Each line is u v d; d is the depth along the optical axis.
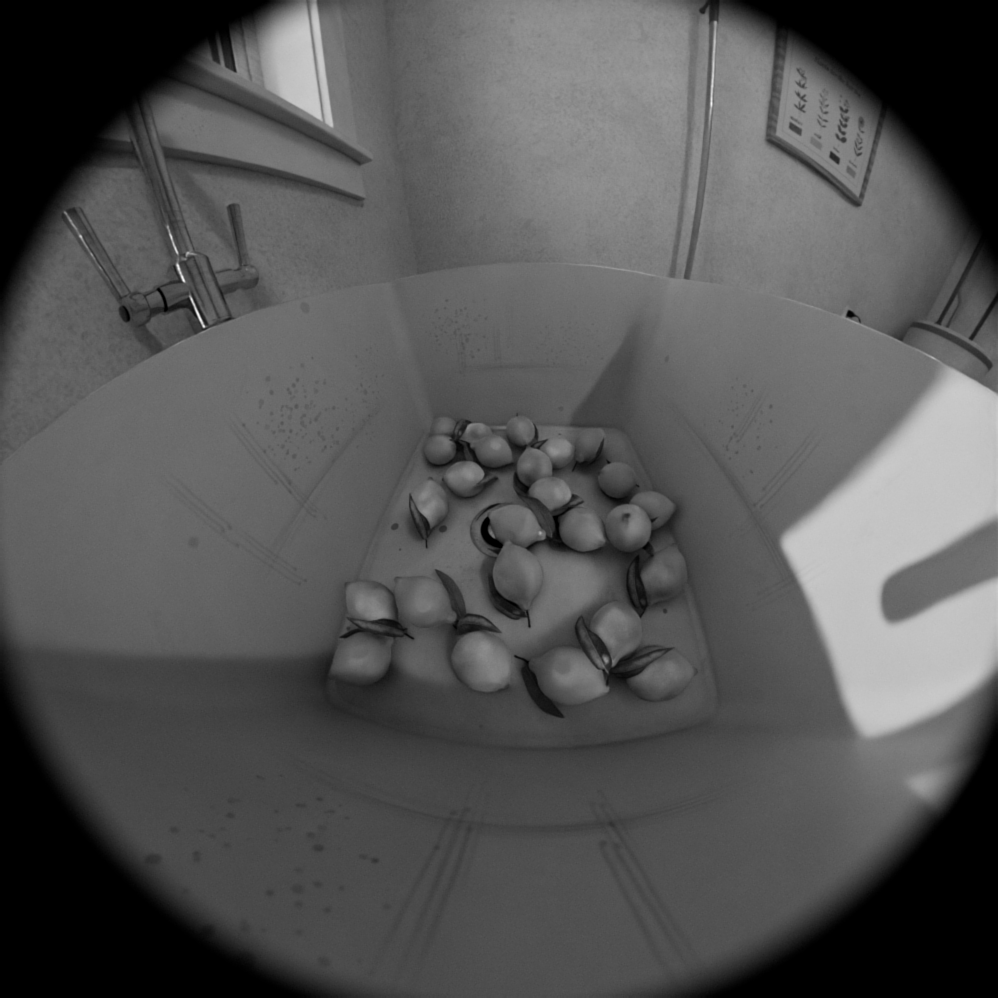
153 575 0.055
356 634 0.189
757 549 0.152
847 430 0.071
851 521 0.069
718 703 0.143
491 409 0.467
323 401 0.217
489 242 0.534
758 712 0.097
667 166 0.270
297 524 0.186
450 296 0.316
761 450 0.152
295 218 0.165
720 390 0.199
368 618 0.200
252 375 0.128
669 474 0.309
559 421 0.477
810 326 0.081
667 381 0.303
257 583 0.134
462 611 0.248
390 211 0.371
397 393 0.377
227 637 0.096
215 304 0.093
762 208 0.252
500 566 0.233
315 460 0.212
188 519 0.084
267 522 0.152
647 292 0.282
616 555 0.286
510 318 0.341
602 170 0.328
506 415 0.475
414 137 0.256
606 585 0.260
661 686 0.143
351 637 0.184
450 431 0.423
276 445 0.162
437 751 0.127
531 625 0.236
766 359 0.132
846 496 0.074
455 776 0.094
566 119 0.219
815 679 0.066
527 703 0.181
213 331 0.085
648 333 0.326
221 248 0.095
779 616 0.115
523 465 0.341
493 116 0.223
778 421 0.131
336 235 0.256
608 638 0.179
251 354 0.123
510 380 0.422
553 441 0.364
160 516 0.065
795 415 0.113
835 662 0.057
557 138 0.269
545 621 0.238
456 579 0.276
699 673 0.174
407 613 0.204
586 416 0.463
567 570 0.278
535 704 0.180
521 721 0.169
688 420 0.262
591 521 0.260
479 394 0.445
